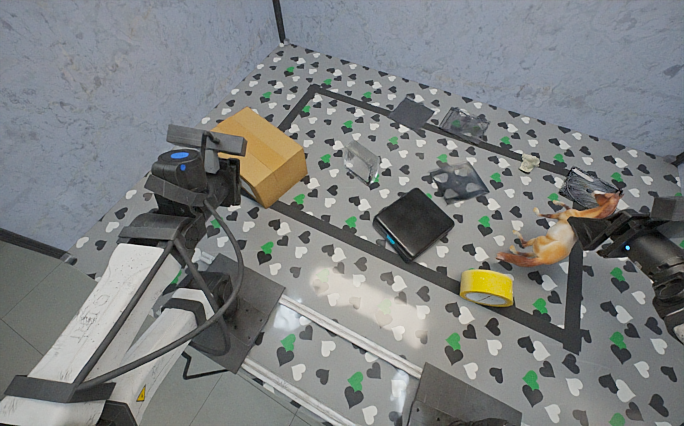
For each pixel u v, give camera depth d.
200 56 0.815
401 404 0.539
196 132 0.438
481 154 0.848
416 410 0.513
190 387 1.259
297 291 0.644
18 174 0.546
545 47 0.756
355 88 0.995
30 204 0.583
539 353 0.583
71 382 0.244
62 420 0.229
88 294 1.459
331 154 0.845
